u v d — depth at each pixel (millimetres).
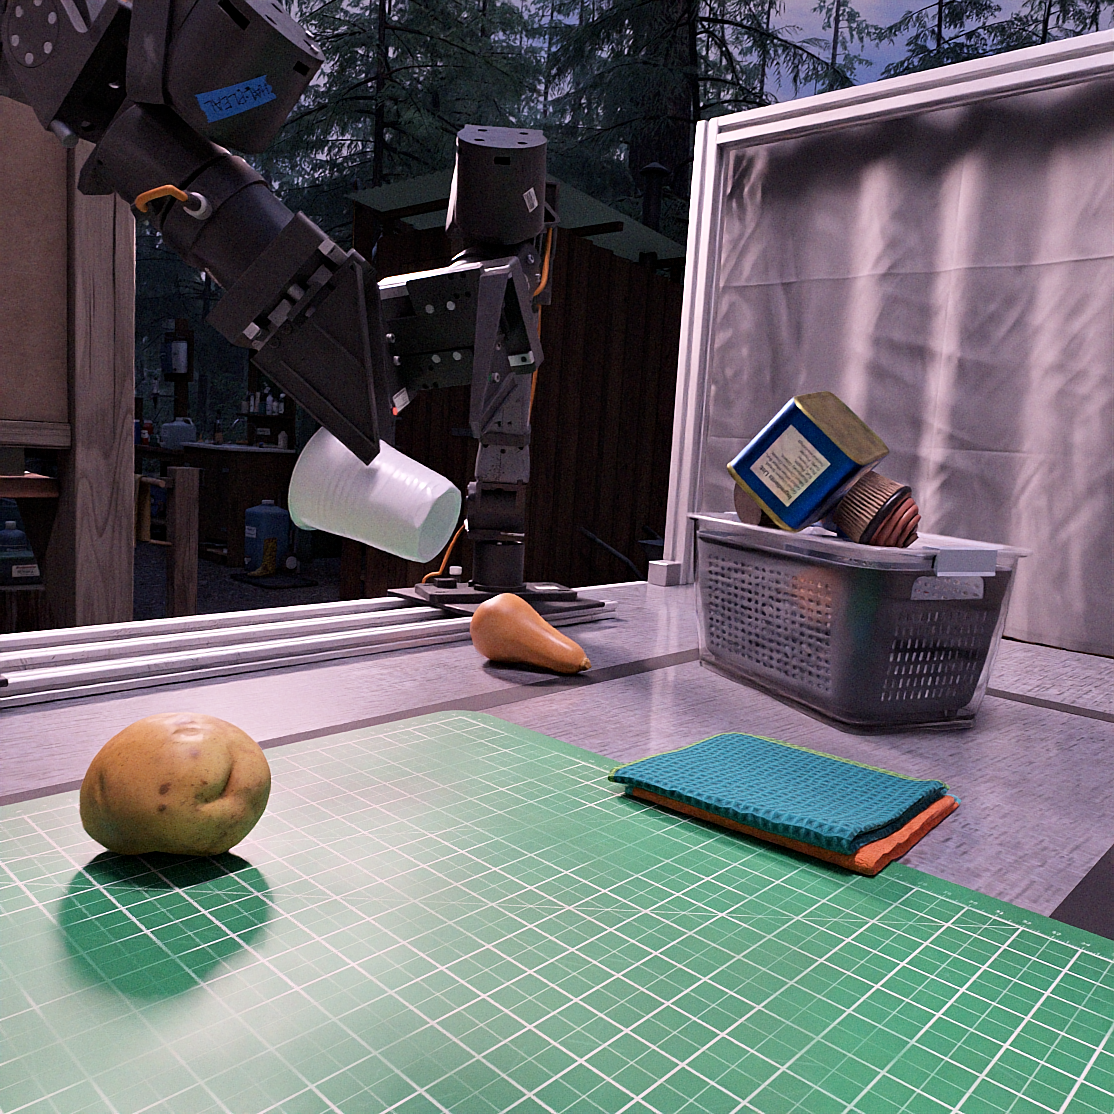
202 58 443
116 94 491
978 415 1236
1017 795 629
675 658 973
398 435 5336
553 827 523
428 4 12640
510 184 615
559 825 527
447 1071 318
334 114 10543
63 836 475
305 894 431
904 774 657
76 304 1581
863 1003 373
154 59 447
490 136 623
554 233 930
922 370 1287
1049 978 400
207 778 430
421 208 5135
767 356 1443
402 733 669
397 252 5264
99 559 1661
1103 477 1127
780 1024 356
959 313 1235
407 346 614
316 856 470
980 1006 376
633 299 5151
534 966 384
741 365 1475
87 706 694
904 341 1296
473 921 417
